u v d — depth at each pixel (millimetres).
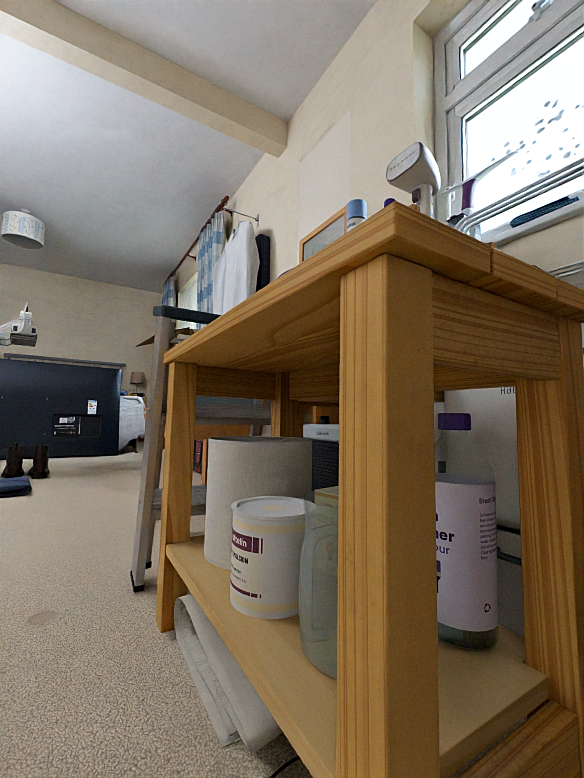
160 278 5160
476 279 259
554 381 334
